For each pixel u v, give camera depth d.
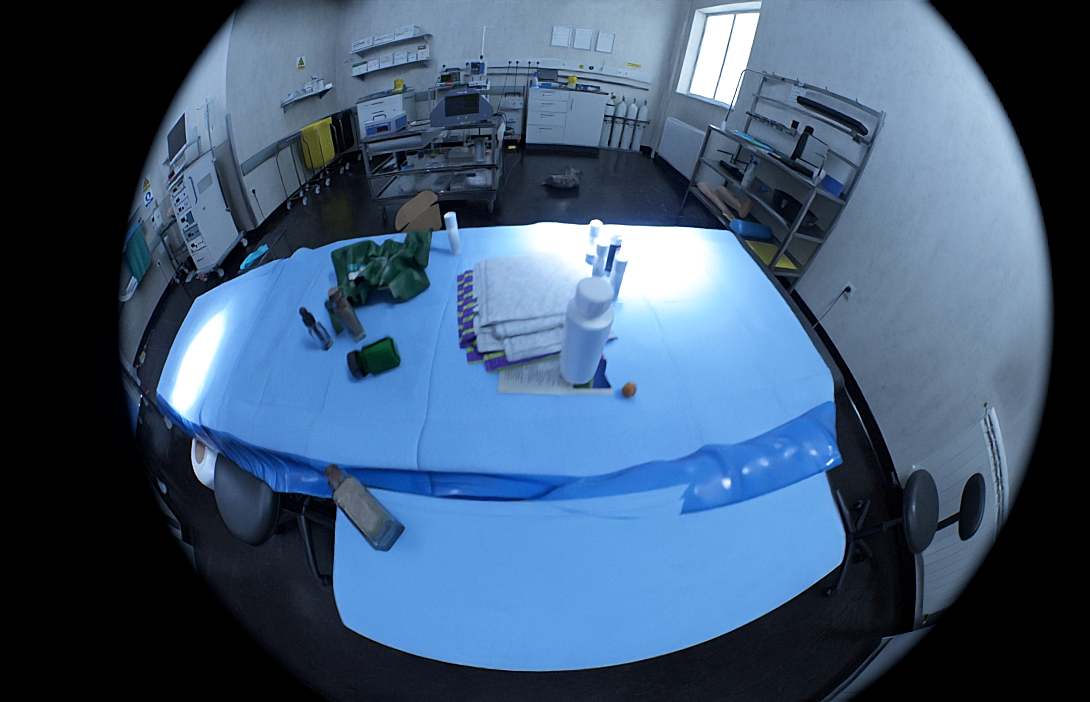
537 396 0.345
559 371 0.373
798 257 1.775
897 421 0.920
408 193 1.820
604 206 2.397
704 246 0.630
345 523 0.153
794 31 1.066
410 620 0.107
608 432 0.324
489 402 0.330
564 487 0.236
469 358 0.365
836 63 0.896
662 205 2.627
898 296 0.980
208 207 0.763
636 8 2.326
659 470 0.248
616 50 2.852
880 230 1.055
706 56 2.480
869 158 0.995
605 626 0.135
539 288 0.421
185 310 0.754
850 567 0.583
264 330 0.322
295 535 0.467
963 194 0.398
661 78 3.224
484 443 0.284
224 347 0.279
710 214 2.713
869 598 0.386
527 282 0.427
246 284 0.417
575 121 3.206
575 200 2.404
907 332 0.920
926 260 0.759
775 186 1.891
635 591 0.160
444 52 2.438
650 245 0.616
